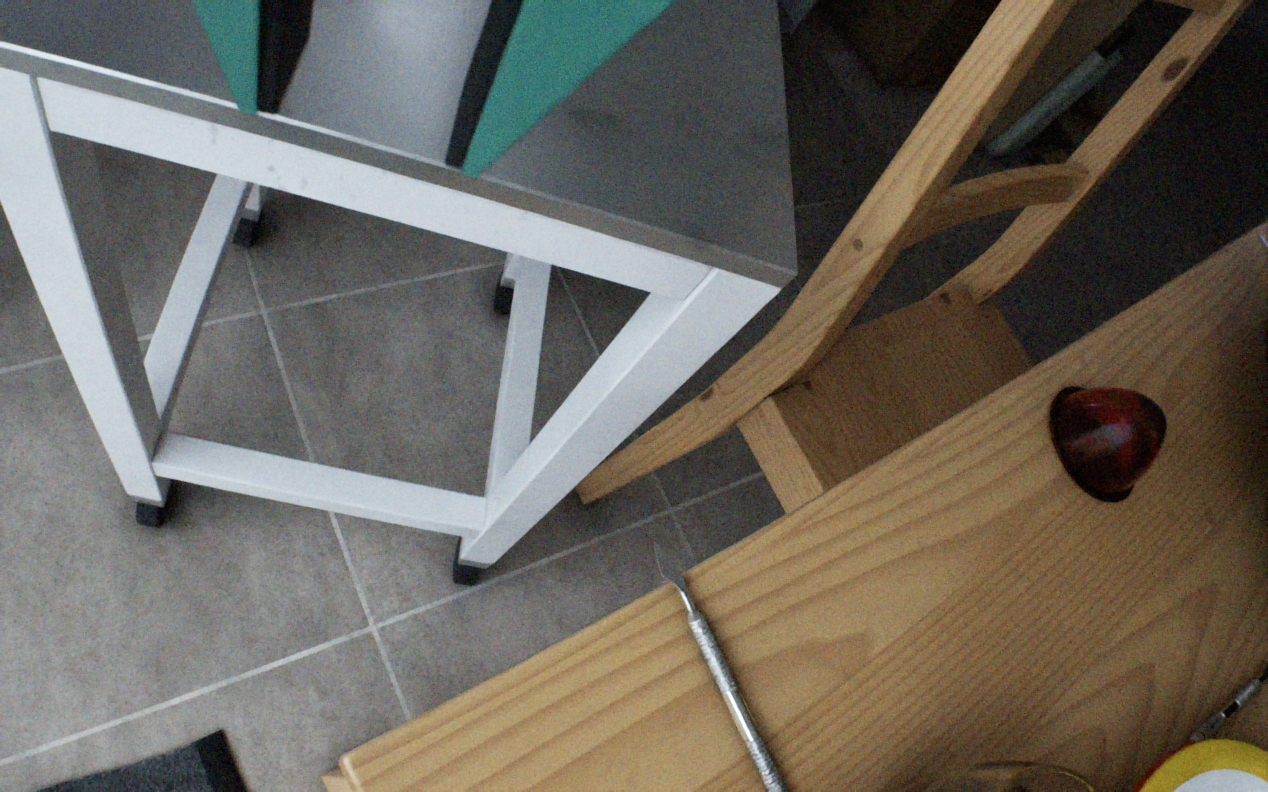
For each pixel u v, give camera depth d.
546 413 1.155
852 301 0.636
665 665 0.288
